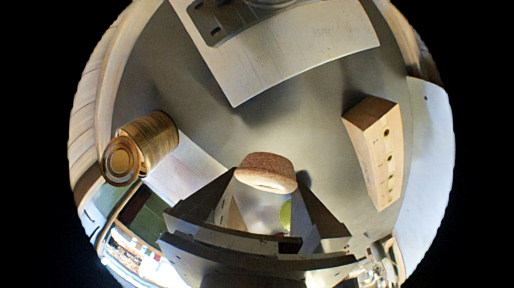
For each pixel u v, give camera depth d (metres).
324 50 0.108
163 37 0.108
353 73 0.123
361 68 0.117
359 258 0.694
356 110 0.135
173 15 0.091
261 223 0.300
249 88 0.137
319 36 0.100
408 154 0.169
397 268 0.341
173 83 0.144
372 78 0.120
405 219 0.246
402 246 0.262
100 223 0.350
